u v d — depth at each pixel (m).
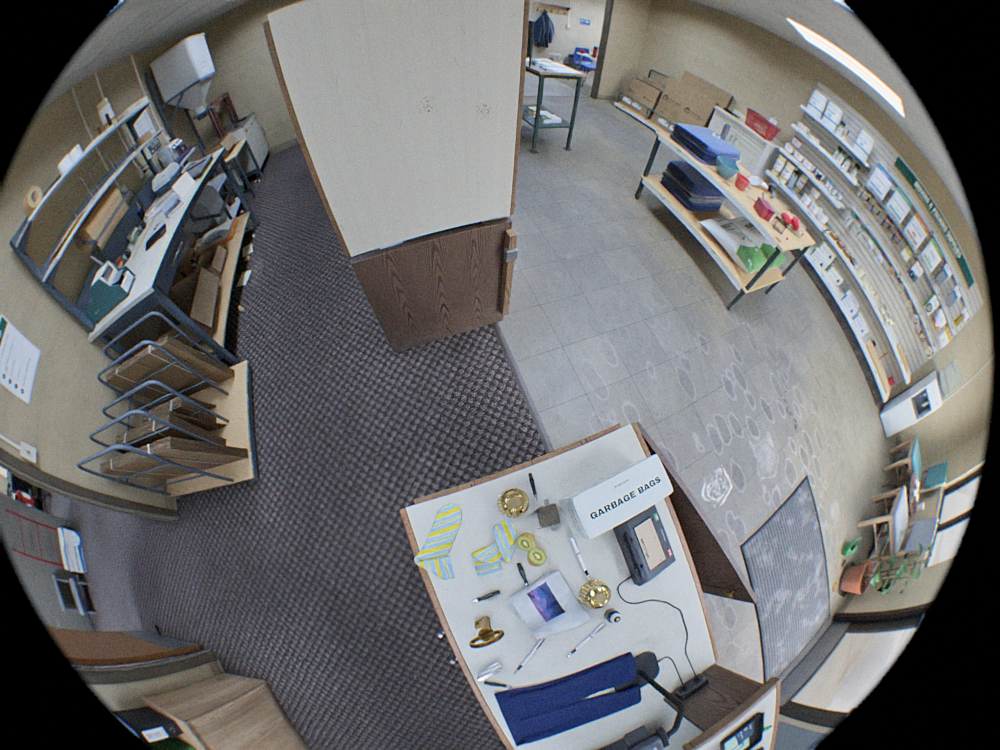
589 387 1.657
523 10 0.455
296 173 2.778
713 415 1.565
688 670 0.450
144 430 0.943
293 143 3.193
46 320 0.437
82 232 0.582
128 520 1.127
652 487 0.605
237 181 2.485
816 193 1.753
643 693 0.437
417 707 0.883
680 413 1.579
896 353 1.157
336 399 1.627
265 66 2.013
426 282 1.344
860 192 1.194
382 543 1.305
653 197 2.496
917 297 0.803
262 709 0.605
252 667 0.860
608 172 2.653
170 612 0.889
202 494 1.329
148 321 1.429
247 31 1.425
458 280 1.405
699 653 0.473
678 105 2.837
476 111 0.736
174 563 1.082
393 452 1.507
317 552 1.261
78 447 0.601
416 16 0.424
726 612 1.024
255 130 2.558
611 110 3.664
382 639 1.074
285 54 0.390
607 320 1.848
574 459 0.759
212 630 0.923
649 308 1.896
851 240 1.583
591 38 4.431
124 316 0.924
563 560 0.647
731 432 1.512
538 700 0.461
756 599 0.566
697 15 1.634
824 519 1.148
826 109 0.981
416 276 1.289
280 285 2.006
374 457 1.493
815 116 1.166
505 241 1.266
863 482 1.181
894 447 1.152
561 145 2.887
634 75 3.482
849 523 1.062
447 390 1.654
